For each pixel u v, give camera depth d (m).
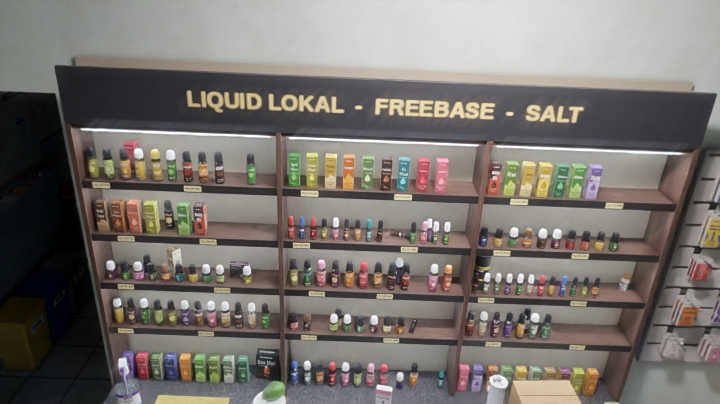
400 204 2.187
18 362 3.560
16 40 1.942
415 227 2.098
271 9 1.893
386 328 2.296
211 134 1.936
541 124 1.890
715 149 2.083
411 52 1.951
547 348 2.304
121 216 2.084
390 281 2.199
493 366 2.414
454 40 1.933
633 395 2.618
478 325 2.306
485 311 2.402
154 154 1.981
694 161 1.943
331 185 2.025
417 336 2.306
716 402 2.633
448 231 2.106
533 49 1.944
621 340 2.337
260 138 2.075
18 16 1.908
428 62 1.966
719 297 2.323
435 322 2.394
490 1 1.878
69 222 4.378
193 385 2.407
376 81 1.831
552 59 1.959
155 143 2.086
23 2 1.889
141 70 1.821
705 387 2.594
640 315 2.240
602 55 1.952
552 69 1.973
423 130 1.902
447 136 1.910
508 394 2.435
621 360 2.379
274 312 2.411
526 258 2.288
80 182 1.993
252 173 2.008
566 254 2.113
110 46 1.949
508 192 2.033
